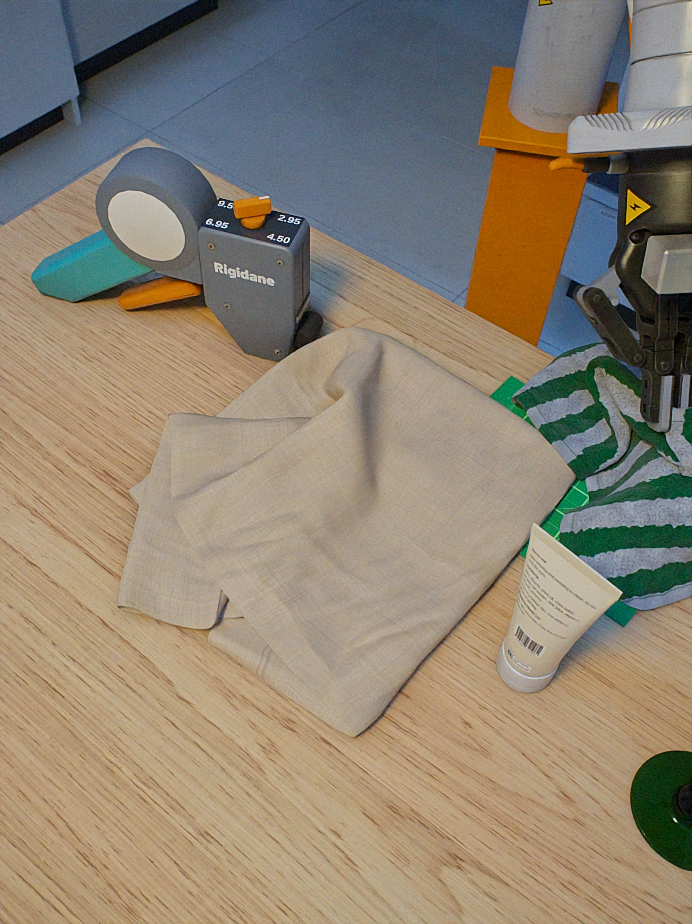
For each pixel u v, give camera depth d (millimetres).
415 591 581
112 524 616
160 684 548
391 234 2170
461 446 646
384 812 507
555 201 967
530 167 941
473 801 512
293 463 602
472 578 581
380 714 532
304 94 2523
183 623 568
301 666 543
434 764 524
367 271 778
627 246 539
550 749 531
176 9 2595
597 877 490
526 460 636
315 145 2379
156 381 695
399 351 676
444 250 2141
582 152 500
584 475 635
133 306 725
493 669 561
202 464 628
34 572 592
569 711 546
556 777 522
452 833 501
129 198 622
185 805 506
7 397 681
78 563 597
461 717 541
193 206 620
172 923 470
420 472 629
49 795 507
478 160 2360
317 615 568
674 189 509
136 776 515
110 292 753
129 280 699
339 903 478
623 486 601
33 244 787
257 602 561
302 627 561
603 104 943
